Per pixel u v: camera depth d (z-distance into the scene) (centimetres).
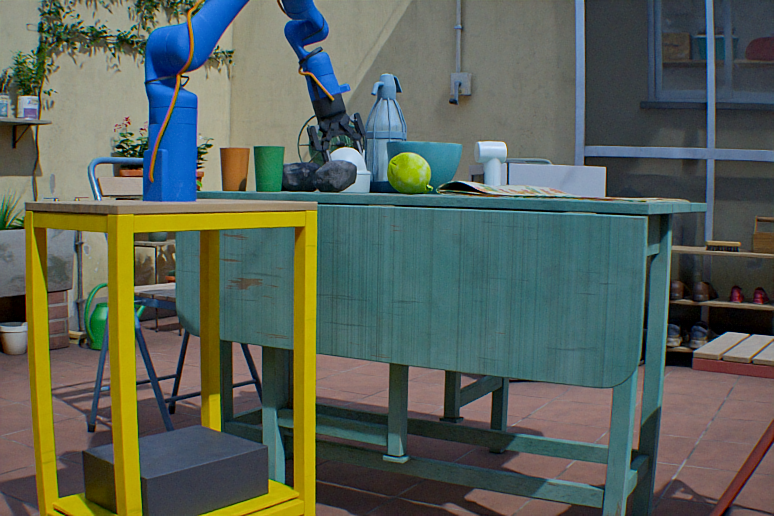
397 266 176.7
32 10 395.3
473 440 213.7
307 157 507.6
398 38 472.8
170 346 405.2
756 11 371.1
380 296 179.2
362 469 233.9
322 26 203.5
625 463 164.8
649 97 401.3
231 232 197.5
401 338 177.4
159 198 155.6
